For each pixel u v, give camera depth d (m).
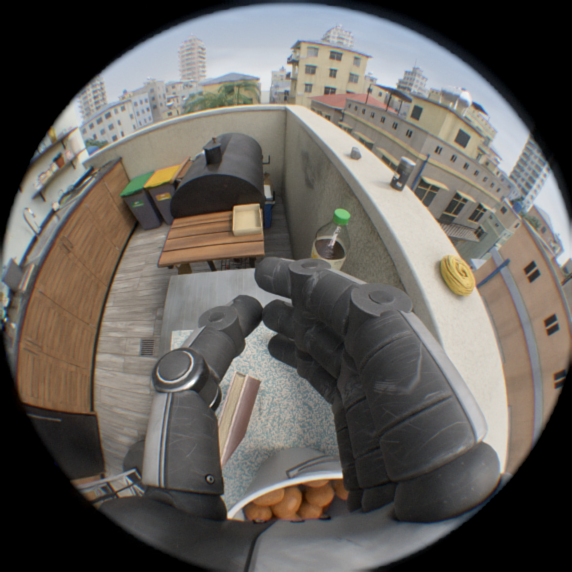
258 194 0.692
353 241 0.515
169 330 0.483
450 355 0.198
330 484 0.221
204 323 0.103
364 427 0.051
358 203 0.452
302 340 0.106
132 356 1.108
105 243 1.214
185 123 1.130
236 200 0.700
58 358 0.562
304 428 0.389
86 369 0.836
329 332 0.092
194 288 0.557
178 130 1.169
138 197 1.358
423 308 0.248
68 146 0.545
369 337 0.050
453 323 0.224
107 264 1.266
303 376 0.125
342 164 0.457
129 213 1.551
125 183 1.362
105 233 1.197
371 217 0.372
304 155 0.909
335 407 0.094
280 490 0.193
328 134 0.624
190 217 0.707
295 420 0.398
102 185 1.006
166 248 0.618
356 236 0.493
